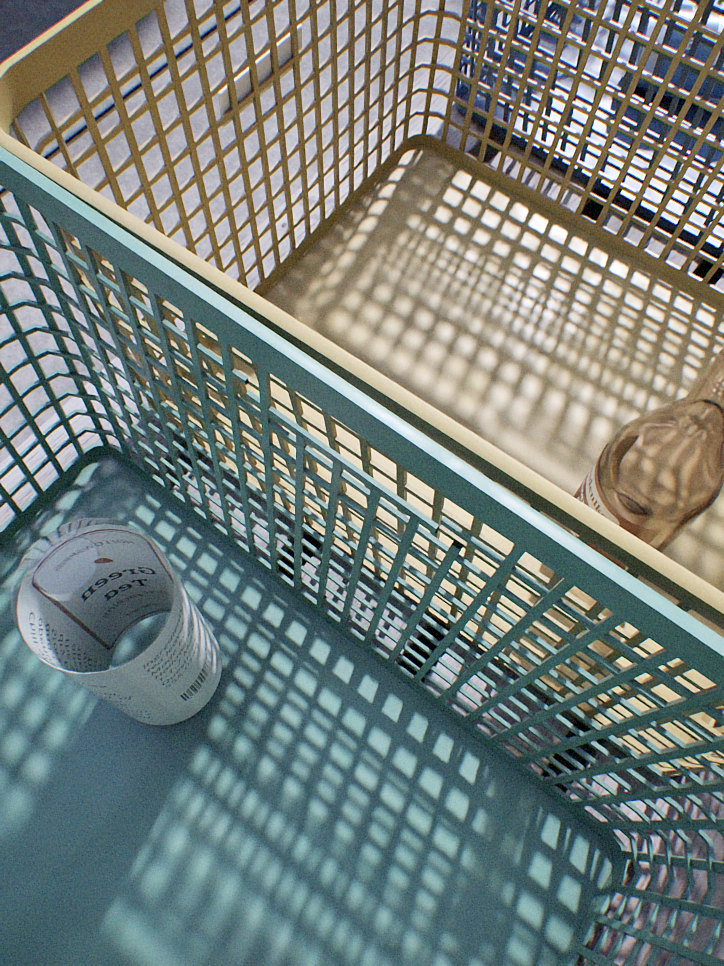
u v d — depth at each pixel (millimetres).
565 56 705
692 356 573
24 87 343
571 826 441
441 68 596
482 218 625
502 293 594
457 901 425
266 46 453
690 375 566
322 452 314
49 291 699
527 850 436
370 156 655
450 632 366
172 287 293
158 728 460
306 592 486
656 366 569
